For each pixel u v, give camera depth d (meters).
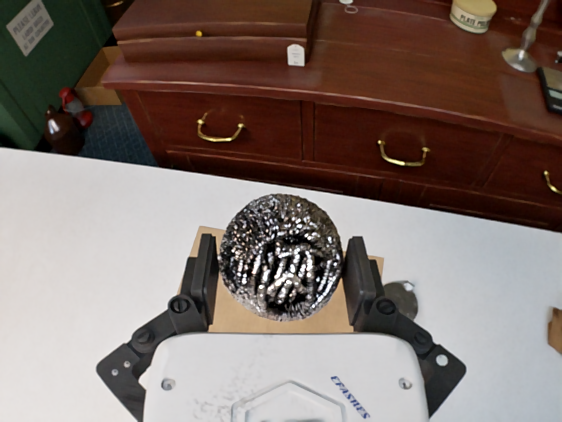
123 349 0.150
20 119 1.547
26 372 0.508
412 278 0.555
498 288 0.532
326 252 0.189
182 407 0.113
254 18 0.597
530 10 0.724
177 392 0.117
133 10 0.658
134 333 0.155
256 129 0.773
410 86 0.613
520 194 0.753
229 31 0.613
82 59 1.927
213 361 0.127
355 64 0.647
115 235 0.626
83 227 0.638
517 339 0.488
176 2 0.653
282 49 0.632
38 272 0.599
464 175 0.751
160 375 0.122
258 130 0.775
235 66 0.664
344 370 0.125
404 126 0.673
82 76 1.896
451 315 0.521
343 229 0.603
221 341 0.133
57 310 0.562
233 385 0.120
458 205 0.862
